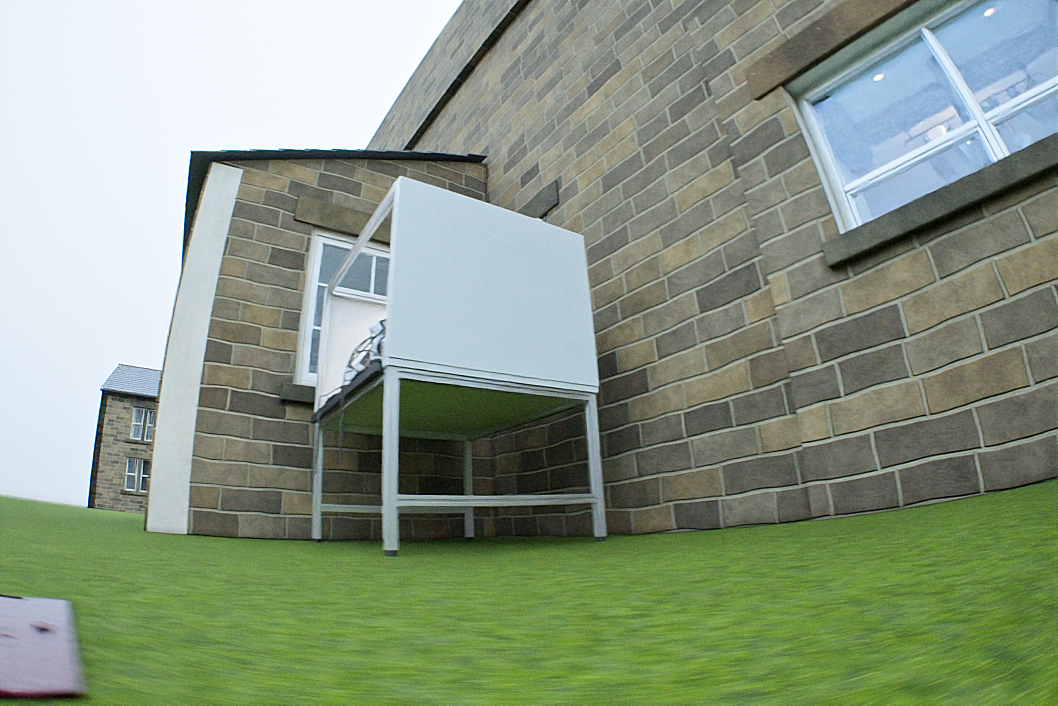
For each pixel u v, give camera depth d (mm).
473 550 2030
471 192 4580
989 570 380
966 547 531
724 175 2493
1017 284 1256
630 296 2945
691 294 2576
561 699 280
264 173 3443
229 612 524
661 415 2611
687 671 310
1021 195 1253
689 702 251
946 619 285
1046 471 1099
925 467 1441
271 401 3031
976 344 1358
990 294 1333
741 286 2327
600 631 466
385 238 3885
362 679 321
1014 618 236
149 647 328
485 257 2344
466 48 5639
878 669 235
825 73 2048
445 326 2107
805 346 1921
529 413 2853
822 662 273
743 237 2352
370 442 3339
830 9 1924
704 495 2299
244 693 264
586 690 294
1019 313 1243
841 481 1693
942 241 1493
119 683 236
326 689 292
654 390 2681
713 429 2331
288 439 3022
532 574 1041
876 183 1858
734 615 462
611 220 3186
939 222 1502
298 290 3360
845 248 1782
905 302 1594
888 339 1633
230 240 3160
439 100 6047
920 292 1549
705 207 2574
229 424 2831
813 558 772
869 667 242
